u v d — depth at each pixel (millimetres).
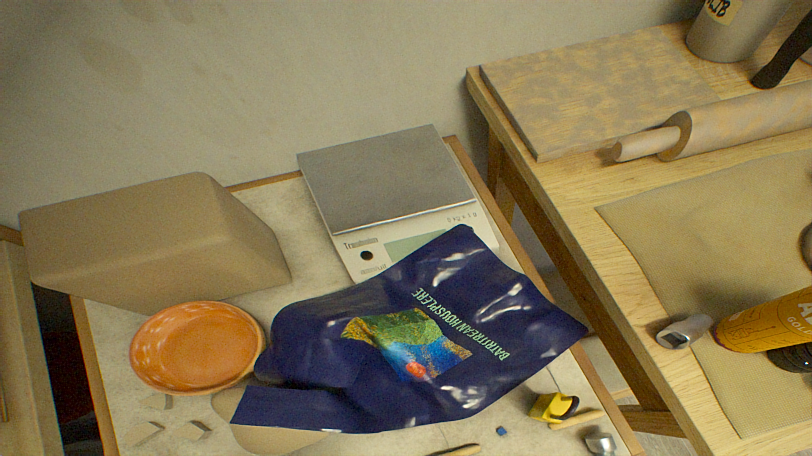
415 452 334
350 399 335
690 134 280
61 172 352
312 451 335
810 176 314
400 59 335
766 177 313
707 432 260
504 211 554
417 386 328
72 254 271
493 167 460
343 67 328
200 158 378
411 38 319
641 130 315
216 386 337
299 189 408
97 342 363
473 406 319
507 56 361
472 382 317
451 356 328
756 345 245
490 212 401
